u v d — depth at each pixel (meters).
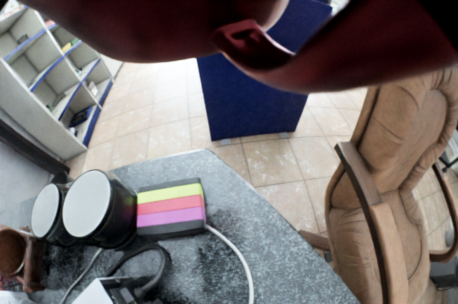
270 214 0.181
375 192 0.271
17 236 0.153
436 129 0.168
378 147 0.250
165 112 1.299
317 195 0.906
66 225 0.135
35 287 0.136
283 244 0.168
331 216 0.513
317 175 0.948
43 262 0.194
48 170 1.002
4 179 0.639
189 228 0.160
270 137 1.083
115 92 1.602
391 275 0.188
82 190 0.145
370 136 0.266
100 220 0.132
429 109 0.133
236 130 1.040
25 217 0.235
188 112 1.260
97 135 1.347
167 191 0.176
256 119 0.956
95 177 0.149
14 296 0.139
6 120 0.582
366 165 0.305
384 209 0.240
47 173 1.107
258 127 1.026
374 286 0.320
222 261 0.171
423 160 0.269
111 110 1.460
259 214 0.183
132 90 1.541
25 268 0.141
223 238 0.176
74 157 1.303
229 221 0.184
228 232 0.180
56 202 0.149
